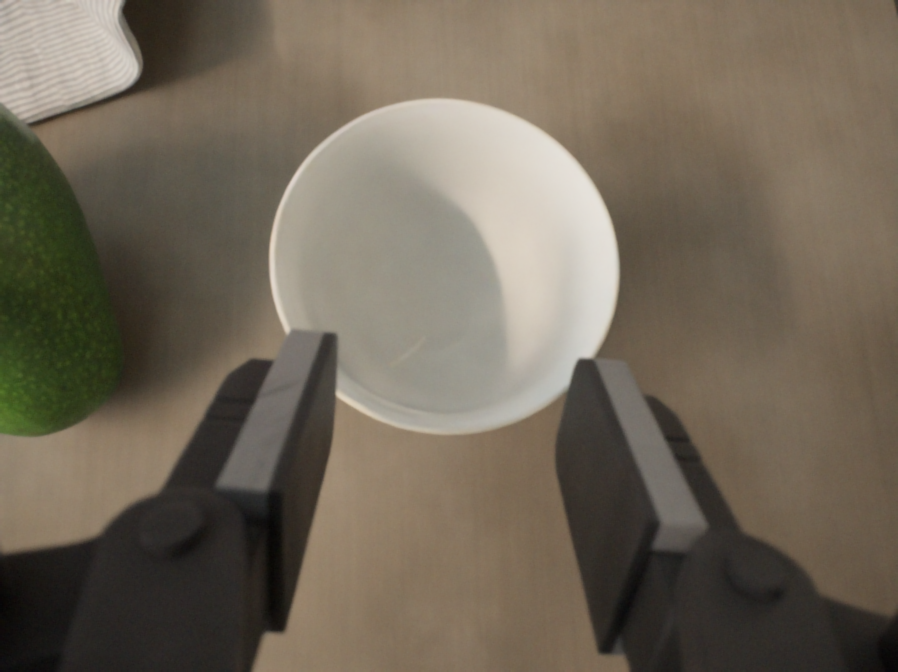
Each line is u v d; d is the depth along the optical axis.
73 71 0.190
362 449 0.180
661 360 0.196
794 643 0.052
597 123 0.211
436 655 0.171
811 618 0.055
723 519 0.072
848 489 0.194
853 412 0.200
